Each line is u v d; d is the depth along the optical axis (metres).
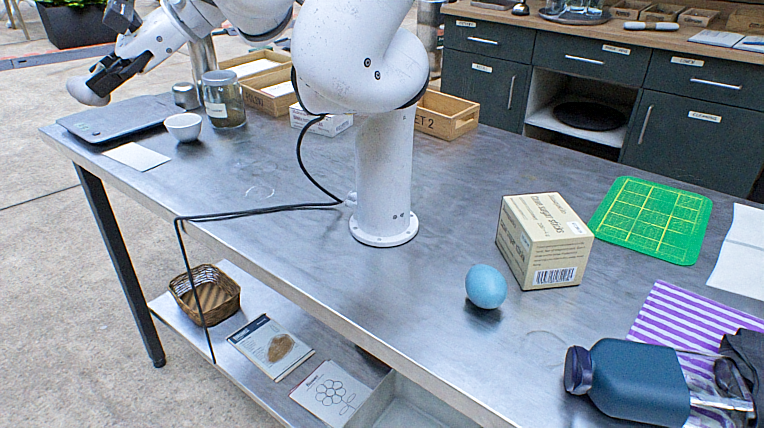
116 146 1.169
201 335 1.526
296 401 1.325
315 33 0.422
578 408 0.592
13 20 5.599
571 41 2.172
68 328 1.896
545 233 0.725
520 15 2.294
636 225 0.910
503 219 0.817
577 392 0.583
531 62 2.334
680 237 0.880
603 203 0.972
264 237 0.873
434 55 3.876
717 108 1.941
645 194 1.002
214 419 1.577
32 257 2.251
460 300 0.744
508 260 0.810
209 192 0.999
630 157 2.229
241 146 1.177
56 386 1.679
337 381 1.378
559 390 0.613
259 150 1.160
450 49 2.567
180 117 1.206
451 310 0.726
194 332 1.536
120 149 1.151
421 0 3.693
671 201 0.980
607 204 0.969
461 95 2.645
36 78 4.278
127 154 1.130
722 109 1.932
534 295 0.755
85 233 2.407
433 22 3.737
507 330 0.695
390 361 0.681
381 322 0.705
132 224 2.474
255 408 1.611
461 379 0.625
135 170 1.073
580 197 0.996
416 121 1.253
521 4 2.290
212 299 1.653
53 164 2.990
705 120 1.984
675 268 0.812
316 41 0.423
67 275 2.150
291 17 0.679
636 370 0.569
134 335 1.868
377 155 0.771
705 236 0.888
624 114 2.559
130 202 2.644
